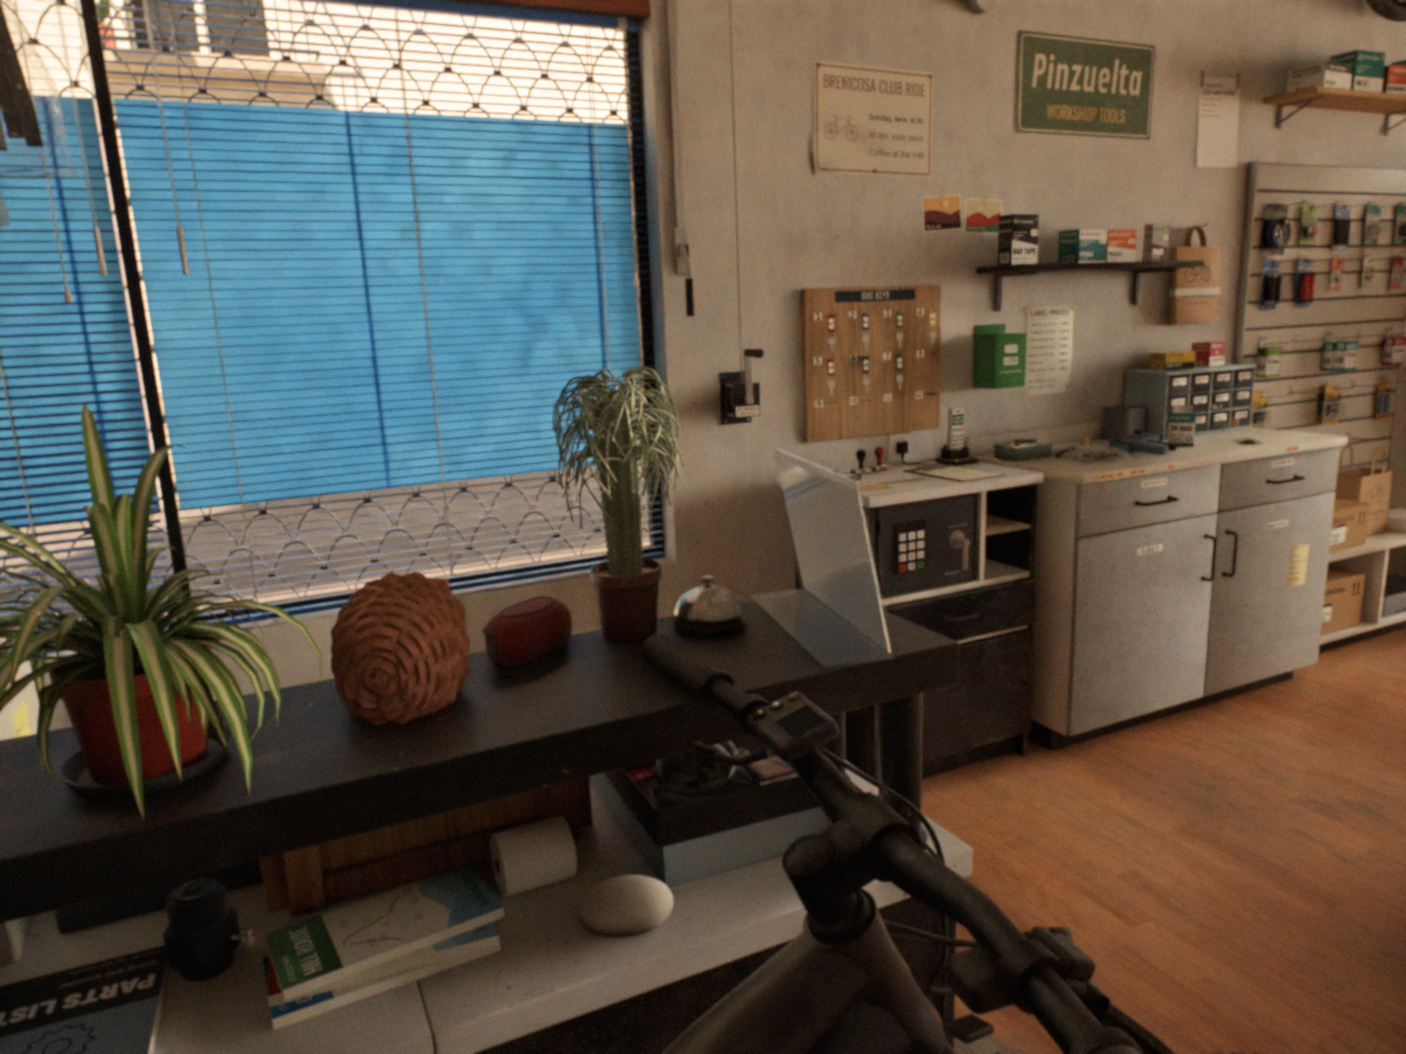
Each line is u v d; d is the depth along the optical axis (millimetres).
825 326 2861
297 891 1028
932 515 2689
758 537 2910
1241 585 3187
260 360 2322
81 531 2162
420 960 928
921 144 2911
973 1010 532
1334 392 3887
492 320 2545
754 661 1027
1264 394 3751
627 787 1118
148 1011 875
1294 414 3870
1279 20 3479
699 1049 640
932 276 3017
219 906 936
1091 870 2406
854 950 669
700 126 2599
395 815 817
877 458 2944
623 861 1114
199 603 844
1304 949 2087
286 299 2323
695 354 2712
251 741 877
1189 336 3569
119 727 639
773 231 2749
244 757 728
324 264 2345
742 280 2734
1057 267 2973
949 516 2717
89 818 749
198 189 2204
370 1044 846
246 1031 868
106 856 725
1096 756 3001
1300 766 2887
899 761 1095
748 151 2672
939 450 3153
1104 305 3356
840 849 667
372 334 2422
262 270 2289
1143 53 3224
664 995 975
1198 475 2996
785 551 2961
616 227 2646
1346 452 4065
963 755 2949
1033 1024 1902
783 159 2723
